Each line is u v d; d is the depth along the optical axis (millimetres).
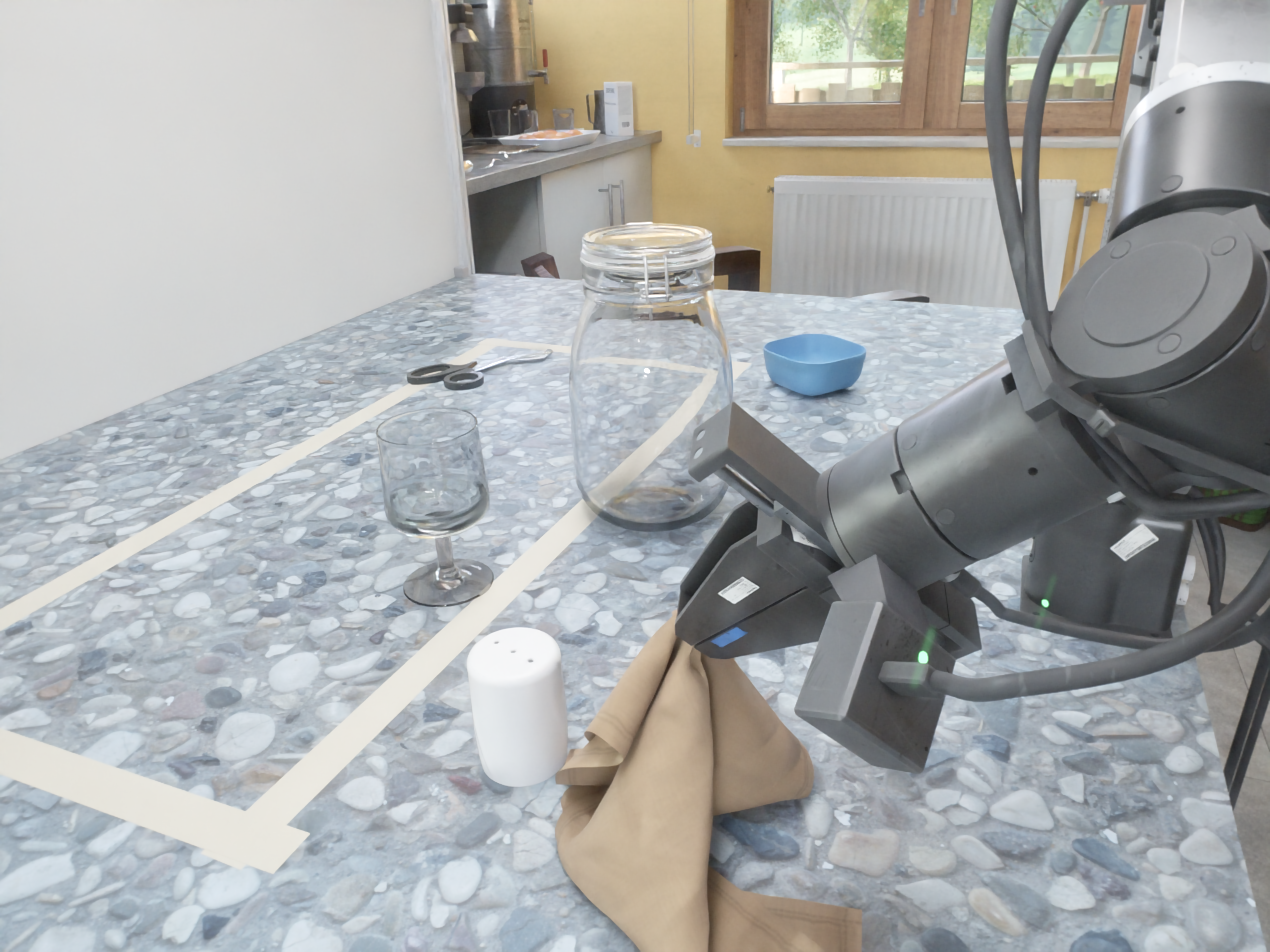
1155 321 255
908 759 289
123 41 961
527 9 2907
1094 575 575
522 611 628
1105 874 417
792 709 527
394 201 1410
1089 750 489
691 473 326
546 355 1146
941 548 313
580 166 2635
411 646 594
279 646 599
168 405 1032
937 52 2819
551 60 3157
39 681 572
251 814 465
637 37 3023
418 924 403
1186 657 251
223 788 483
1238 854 425
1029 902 404
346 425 958
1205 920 394
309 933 401
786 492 327
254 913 411
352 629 614
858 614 296
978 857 427
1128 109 472
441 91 1477
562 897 414
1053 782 469
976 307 1310
